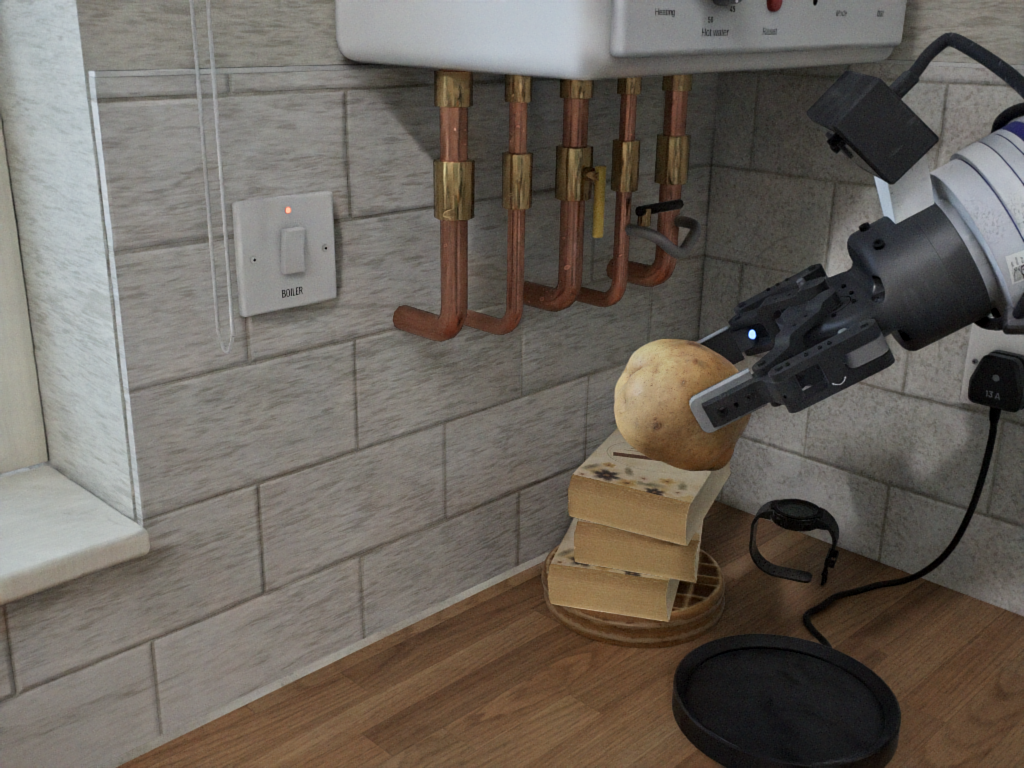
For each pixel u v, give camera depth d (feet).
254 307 2.710
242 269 2.661
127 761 2.794
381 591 3.315
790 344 1.945
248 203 2.628
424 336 3.003
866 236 1.978
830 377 1.865
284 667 3.114
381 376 3.103
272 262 2.715
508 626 3.415
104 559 2.556
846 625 3.457
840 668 3.154
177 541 2.758
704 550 3.912
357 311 2.984
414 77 2.927
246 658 3.009
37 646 2.561
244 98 2.589
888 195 1.948
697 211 3.987
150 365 2.585
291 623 3.092
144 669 2.784
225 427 2.775
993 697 3.115
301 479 2.990
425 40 2.488
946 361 3.515
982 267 1.913
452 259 2.849
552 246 3.479
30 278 2.803
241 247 2.644
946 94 3.330
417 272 3.103
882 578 3.745
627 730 2.939
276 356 2.832
